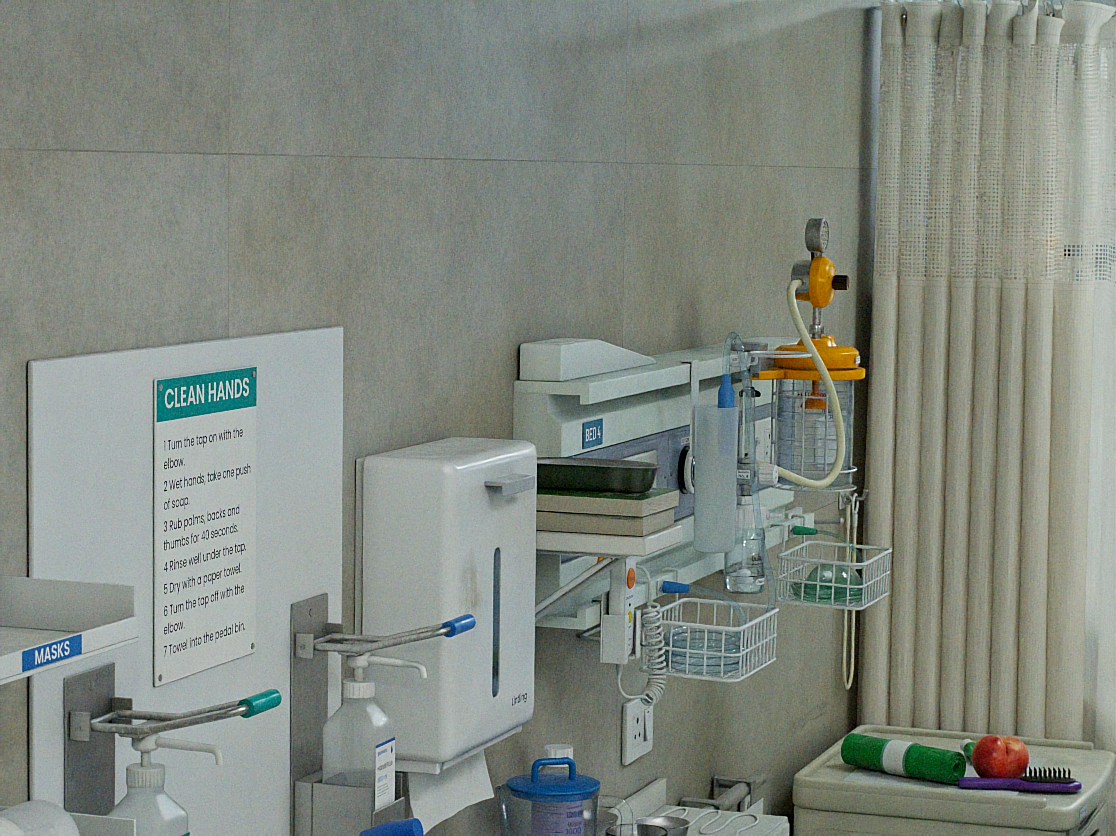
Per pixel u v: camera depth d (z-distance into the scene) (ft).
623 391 11.718
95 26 8.115
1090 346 16.352
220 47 8.858
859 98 16.605
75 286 8.071
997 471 16.499
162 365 8.545
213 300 8.888
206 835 8.959
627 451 12.212
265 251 9.223
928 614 16.705
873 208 17.047
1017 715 16.603
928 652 16.724
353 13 9.795
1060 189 16.518
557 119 11.772
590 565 11.767
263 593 9.274
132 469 8.396
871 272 17.069
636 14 12.682
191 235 8.729
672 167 13.276
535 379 11.415
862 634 17.023
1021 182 16.304
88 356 8.120
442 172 10.617
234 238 9.007
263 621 9.283
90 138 8.115
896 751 15.424
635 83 12.710
